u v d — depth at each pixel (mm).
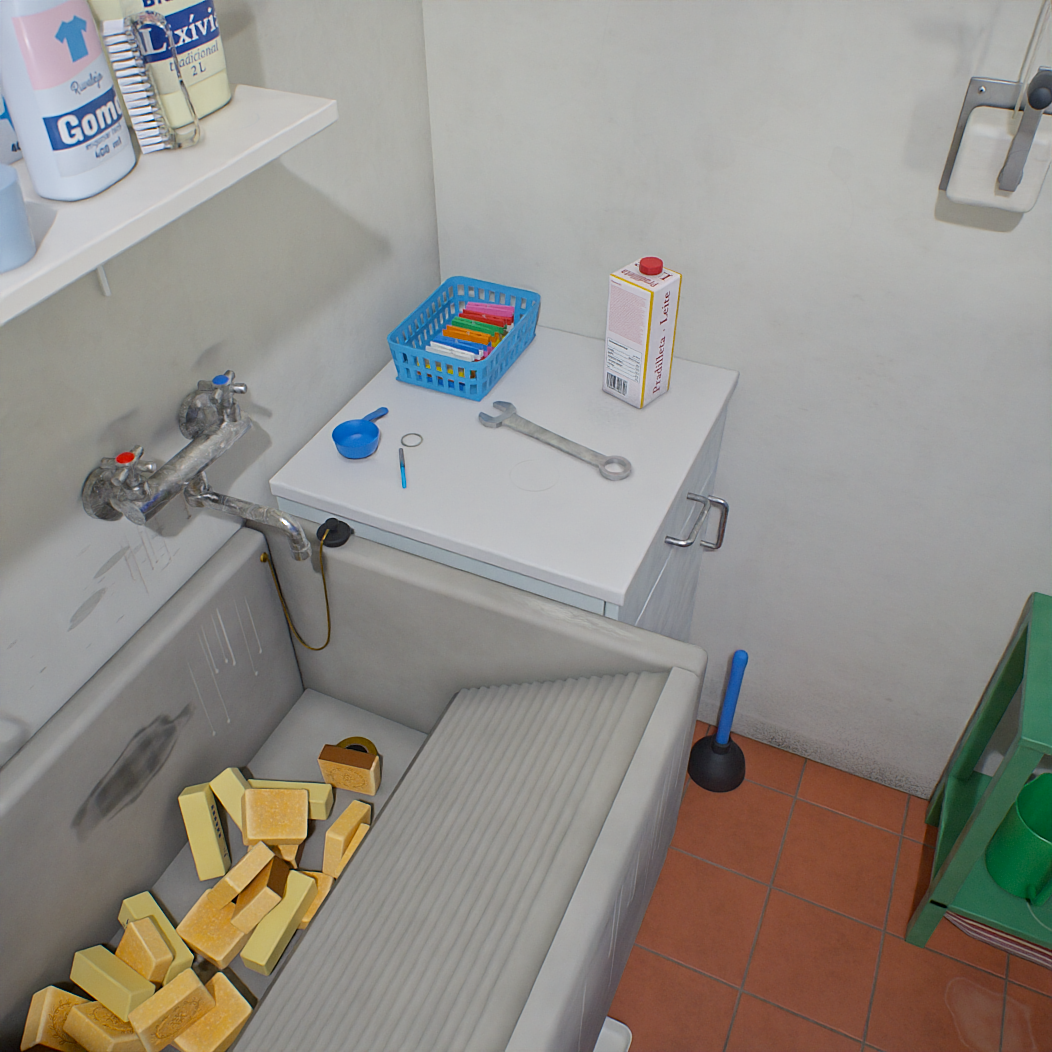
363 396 1402
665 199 1328
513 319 1507
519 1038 778
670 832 1267
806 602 1680
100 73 668
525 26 1260
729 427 1519
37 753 981
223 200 1051
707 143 1256
